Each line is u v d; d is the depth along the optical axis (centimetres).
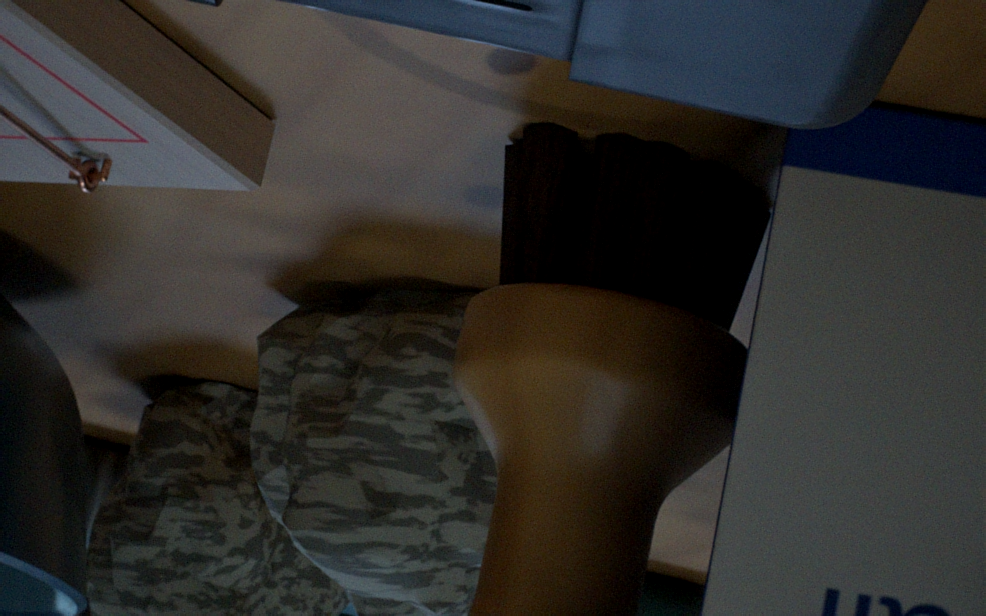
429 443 37.8
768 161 30.8
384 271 38.9
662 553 55.5
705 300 30.9
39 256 42.4
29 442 40.2
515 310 30.4
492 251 36.8
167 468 47.8
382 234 37.1
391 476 38.1
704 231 31.0
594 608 30.0
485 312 30.8
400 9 20.4
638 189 30.9
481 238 36.3
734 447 27.3
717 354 30.5
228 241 39.1
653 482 30.7
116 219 39.3
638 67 19.7
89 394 52.1
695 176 31.2
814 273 27.7
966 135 28.0
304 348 40.5
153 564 47.6
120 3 30.1
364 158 33.9
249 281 41.1
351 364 39.2
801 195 28.0
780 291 27.7
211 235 39.0
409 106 31.6
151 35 30.7
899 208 27.8
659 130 30.6
